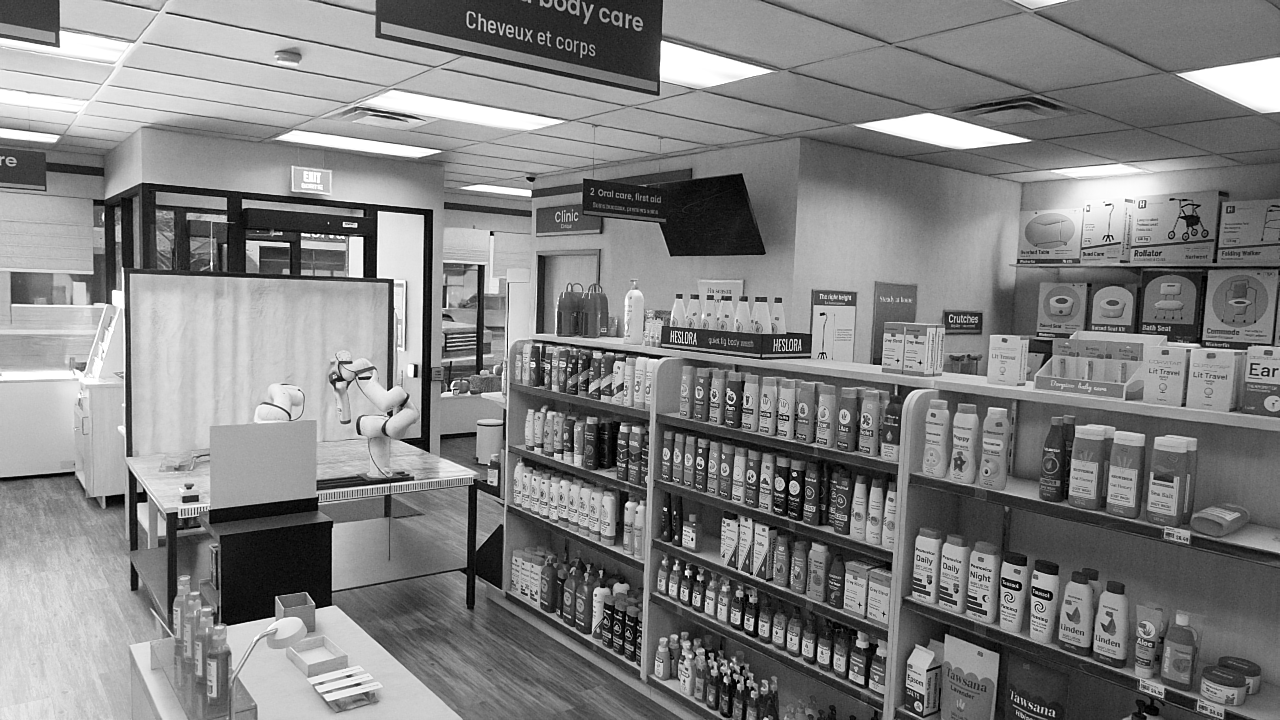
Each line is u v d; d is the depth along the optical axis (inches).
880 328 258.39
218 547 122.25
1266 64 148.16
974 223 285.13
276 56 164.15
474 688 150.82
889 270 259.35
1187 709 81.79
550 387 171.10
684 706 142.19
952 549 101.87
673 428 146.14
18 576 197.81
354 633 84.75
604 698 148.86
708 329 143.21
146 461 185.70
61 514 249.56
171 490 161.43
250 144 270.49
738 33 142.07
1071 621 91.02
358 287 218.54
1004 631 96.66
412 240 324.66
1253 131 203.61
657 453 144.45
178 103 216.70
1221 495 89.06
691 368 138.35
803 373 132.92
